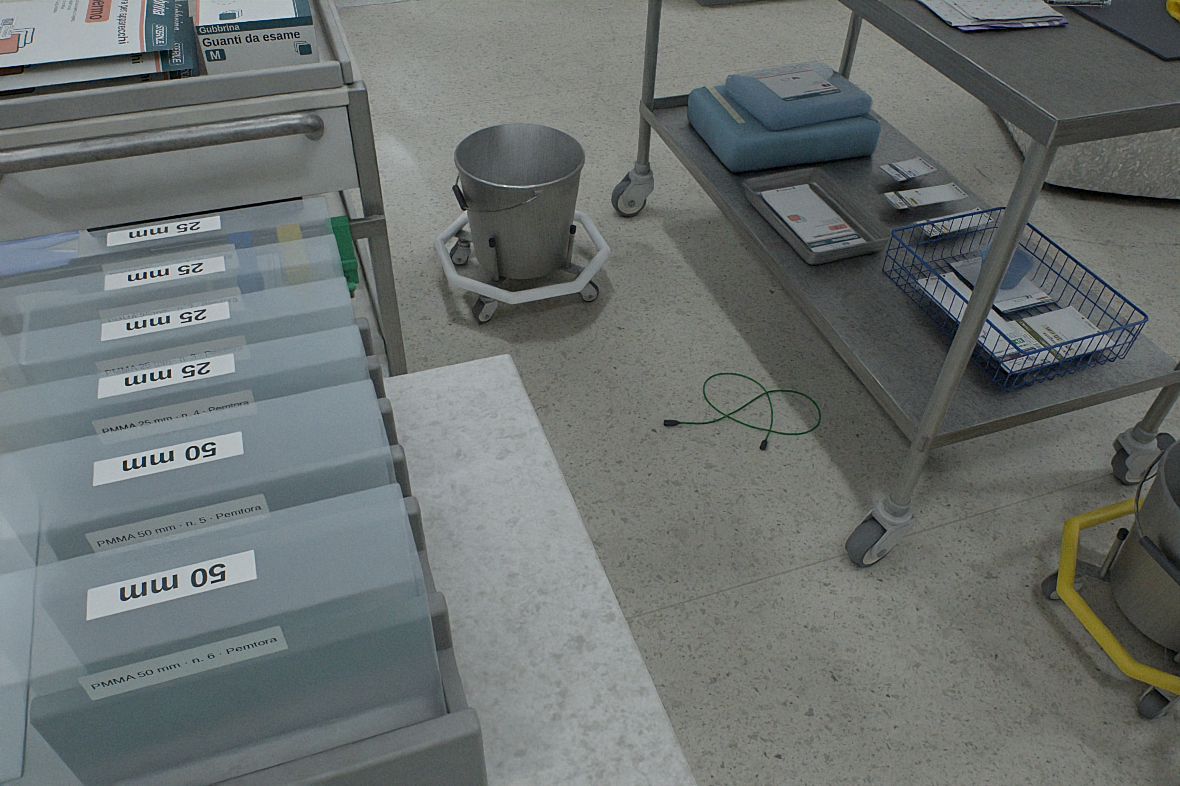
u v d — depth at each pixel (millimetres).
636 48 3347
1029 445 1923
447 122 2871
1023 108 1095
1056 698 1494
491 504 599
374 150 1082
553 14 3557
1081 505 1805
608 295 2247
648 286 2280
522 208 1973
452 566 562
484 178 2173
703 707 1462
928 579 1661
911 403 1564
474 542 576
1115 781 1393
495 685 505
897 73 3280
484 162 2151
